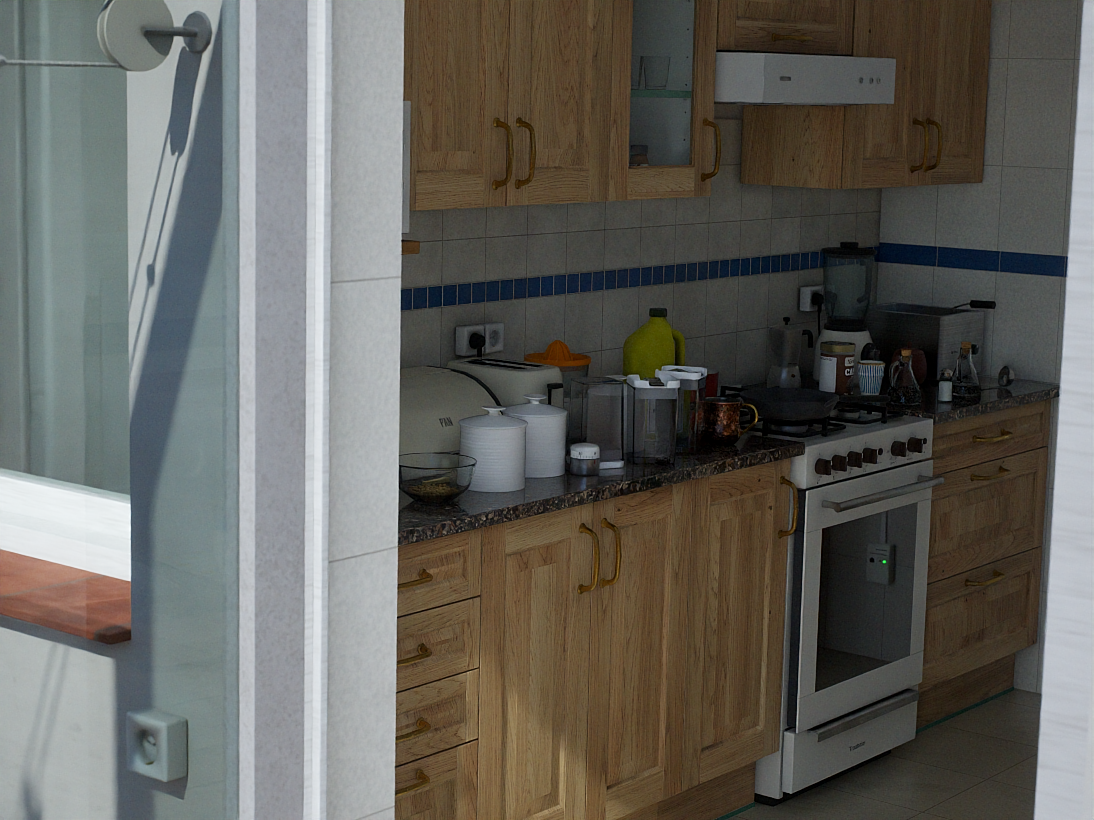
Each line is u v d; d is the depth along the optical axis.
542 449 4.409
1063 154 5.923
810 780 5.134
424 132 4.232
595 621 4.435
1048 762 1.653
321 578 2.206
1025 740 5.700
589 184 4.656
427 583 4.018
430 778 4.078
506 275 4.993
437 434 4.409
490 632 4.169
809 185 5.566
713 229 5.634
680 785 4.755
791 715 5.063
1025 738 5.718
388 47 2.268
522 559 4.231
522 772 4.302
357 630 2.335
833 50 5.369
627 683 4.552
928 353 5.933
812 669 5.062
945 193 6.165
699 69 4.928
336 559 2.296
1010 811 5.138
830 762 5.199
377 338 2.306
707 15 4.928
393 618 2.378
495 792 4.239
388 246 2.303
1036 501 6.003
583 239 5.205
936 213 6.190
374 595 2.350
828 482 5.033
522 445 4.275
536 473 4.414
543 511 4.196
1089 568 1.614
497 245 4.956
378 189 2.281
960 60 5.886
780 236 5.891
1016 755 5.571
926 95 5.760
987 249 6.100
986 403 5.617
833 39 5.363
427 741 4.059
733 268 5.723
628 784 4.597
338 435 2.276
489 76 4.358
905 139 5.704
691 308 5.597
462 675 4.117
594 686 4.458
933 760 5.513
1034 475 5.986
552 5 4.490
